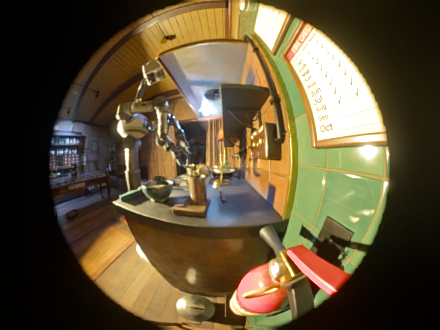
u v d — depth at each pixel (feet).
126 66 1.611
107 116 5.395
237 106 0.981
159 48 1.616
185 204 0.799
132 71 2.319
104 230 1.840
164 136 1.220
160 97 1.173
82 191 2.968
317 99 0.232
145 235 0.732
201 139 17.852
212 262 0.712
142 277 0.943
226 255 0.690
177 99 7.357
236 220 0.663
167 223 0.612
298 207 0.489
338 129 0.168
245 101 0.858
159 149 7.895
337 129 0.174
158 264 0.802
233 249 0.678
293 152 0.527
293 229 0.485
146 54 1.623
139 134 1.604
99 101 2.551
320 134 0.287
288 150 0.569
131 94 4.517
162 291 0.761
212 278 0.763
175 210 0.711
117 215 3.585
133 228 0.741
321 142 0.276
